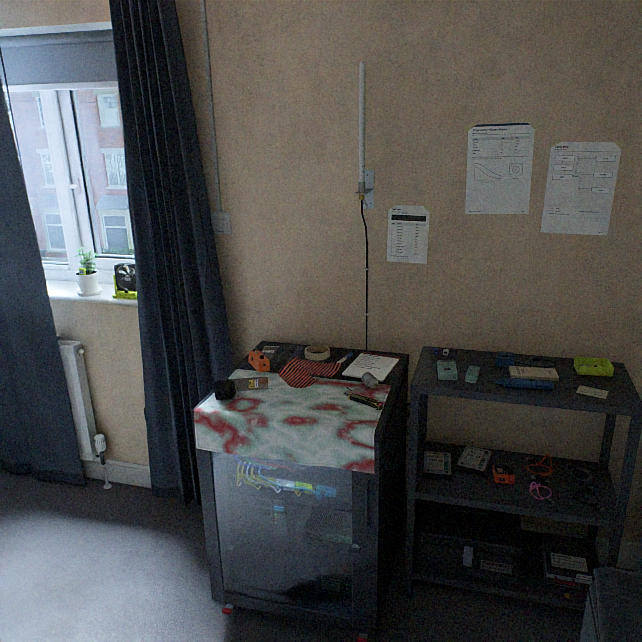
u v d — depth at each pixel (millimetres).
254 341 2466
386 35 1939
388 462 1883
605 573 1767
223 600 2068
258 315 2420
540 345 2138
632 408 1750
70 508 2754
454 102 1950
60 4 2214
